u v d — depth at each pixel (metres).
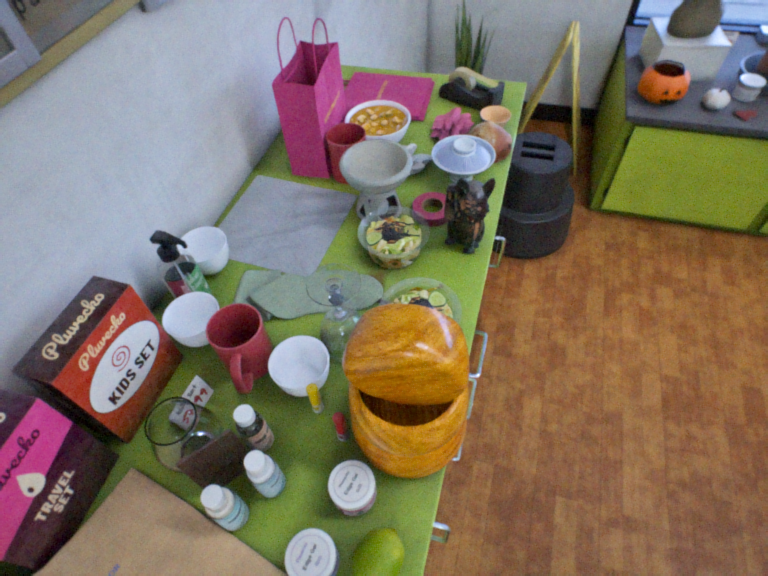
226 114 0.936
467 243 0.865
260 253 0.906
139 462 0.673
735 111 1.767
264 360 0.724
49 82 0.578
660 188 1.999
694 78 1.909
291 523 0.613
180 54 0.782
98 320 0.591
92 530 0.617
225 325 0.735
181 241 0.705
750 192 1.899
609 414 1.608
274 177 1.046
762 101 1.806
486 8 2.305
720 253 2.009
